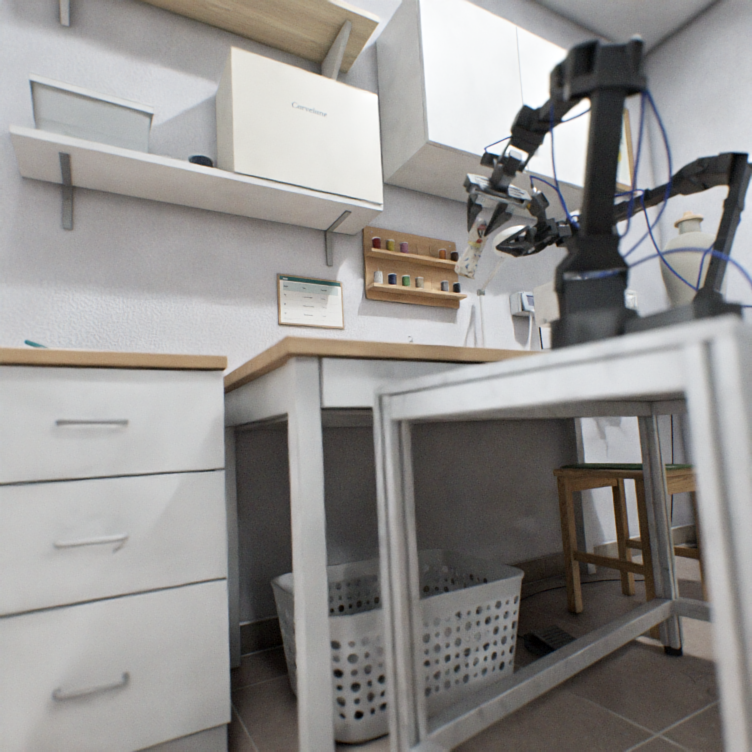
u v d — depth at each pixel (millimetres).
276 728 1008
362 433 1639
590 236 711
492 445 1904
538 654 1286
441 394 658
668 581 1245
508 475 1926
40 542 788
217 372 952
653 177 2656
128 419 868
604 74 649
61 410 822
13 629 759
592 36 2528
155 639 850
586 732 941
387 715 961
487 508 1857
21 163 1194
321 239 1646
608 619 1500
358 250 1711
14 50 1276
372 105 1553
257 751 935
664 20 2482
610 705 1030
